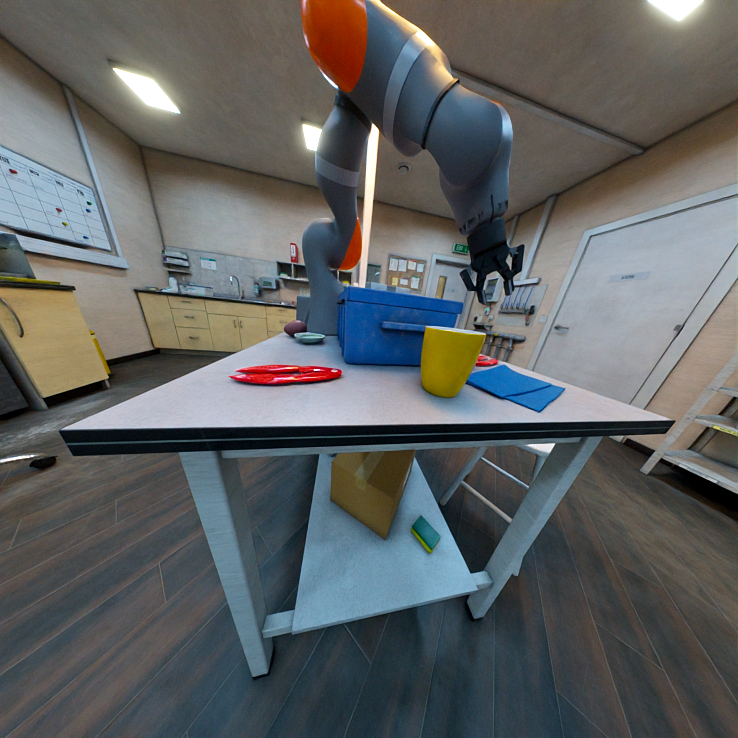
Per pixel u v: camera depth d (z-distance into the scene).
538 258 2.471
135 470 0.936
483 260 0.418
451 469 1.164
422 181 2.315
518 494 1.043
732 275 1.224
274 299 3.073
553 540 0.834
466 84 1.297
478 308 3.520
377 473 0.574
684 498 1.143
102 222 1.929
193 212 2.537
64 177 1.658
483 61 1.190
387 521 0.538
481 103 0.279
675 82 1.187
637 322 1.616
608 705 0.475
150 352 2.480
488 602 0.545
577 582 0.702
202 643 0.497
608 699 0.483
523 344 2.618
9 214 1.397
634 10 0.944
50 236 1.554
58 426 1.154
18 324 1.126
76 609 0.526
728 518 1.041
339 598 0.444
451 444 0.289
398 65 0.319
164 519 0.752
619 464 1.384
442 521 0.637
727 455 1.218
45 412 1.258
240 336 2.669
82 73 1.524
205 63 1.364
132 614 0.528
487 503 0.779
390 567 0.507
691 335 1.357
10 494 0.778
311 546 0.533
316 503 0.649
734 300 1.220
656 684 0.511
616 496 1.102
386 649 0.518
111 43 1.310
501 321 2.993
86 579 0.581
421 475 0.811
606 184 1.853
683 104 1.291
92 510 0.755
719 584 0.744
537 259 2.483
